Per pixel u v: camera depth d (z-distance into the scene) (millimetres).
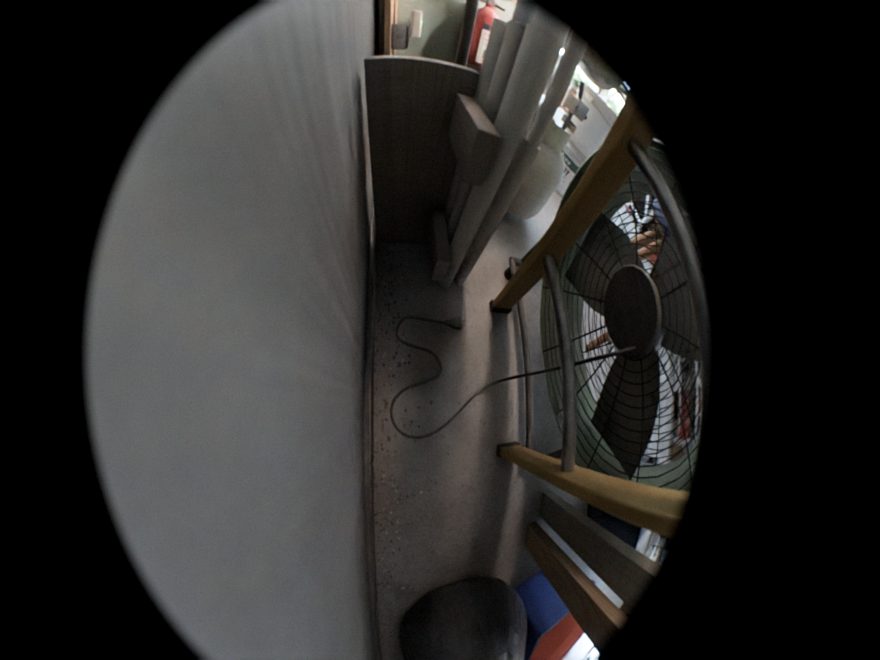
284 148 67
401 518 490
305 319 129
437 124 263
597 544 165
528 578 429
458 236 403
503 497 502
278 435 89
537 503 494
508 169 240
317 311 153
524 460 370
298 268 112
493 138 169
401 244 631
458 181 377
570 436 246
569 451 242
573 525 285
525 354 529
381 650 359
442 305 598
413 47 315
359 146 269
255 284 69
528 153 184
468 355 575
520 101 110
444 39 256
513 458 424
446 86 184
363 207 394
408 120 260
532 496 500
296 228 102
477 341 583
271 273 81
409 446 527
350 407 310
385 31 163
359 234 363
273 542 65
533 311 611
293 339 111
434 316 591
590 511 446
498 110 162
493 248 647
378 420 537
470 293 609
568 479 213
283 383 98
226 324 52
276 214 77
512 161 222
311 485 127
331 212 168
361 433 461
